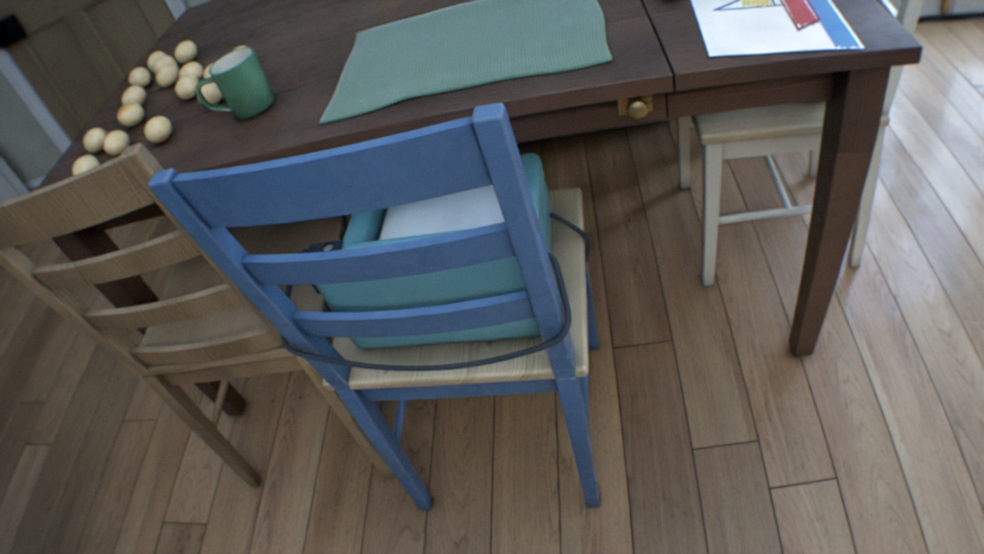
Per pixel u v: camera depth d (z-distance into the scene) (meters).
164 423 1.567
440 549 1.174
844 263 1.375
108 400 1.681
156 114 1.085
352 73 0.948
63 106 2.277
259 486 1.368
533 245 0.625
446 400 1.410
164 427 1.558
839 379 1.189
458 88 0.832
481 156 0.537
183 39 1.368
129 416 1.616
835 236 0.973
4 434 1.699
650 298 1.458
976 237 1.311
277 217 0.603
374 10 1.128
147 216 1.051
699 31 0.799
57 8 1.945
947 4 1.920
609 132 1.925
